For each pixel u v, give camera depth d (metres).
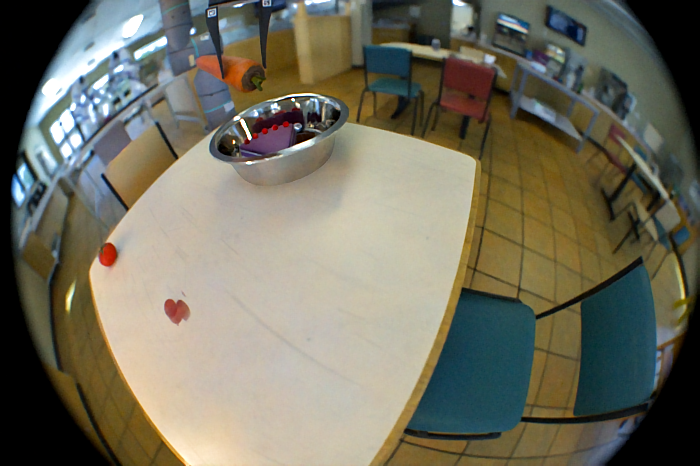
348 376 0.197
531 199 1.380
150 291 0.241
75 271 0.882
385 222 0.323
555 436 0.358
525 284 0.974
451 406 0.360
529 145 1.916
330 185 0.373
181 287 0.252
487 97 1.079
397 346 0.217
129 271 0.258
